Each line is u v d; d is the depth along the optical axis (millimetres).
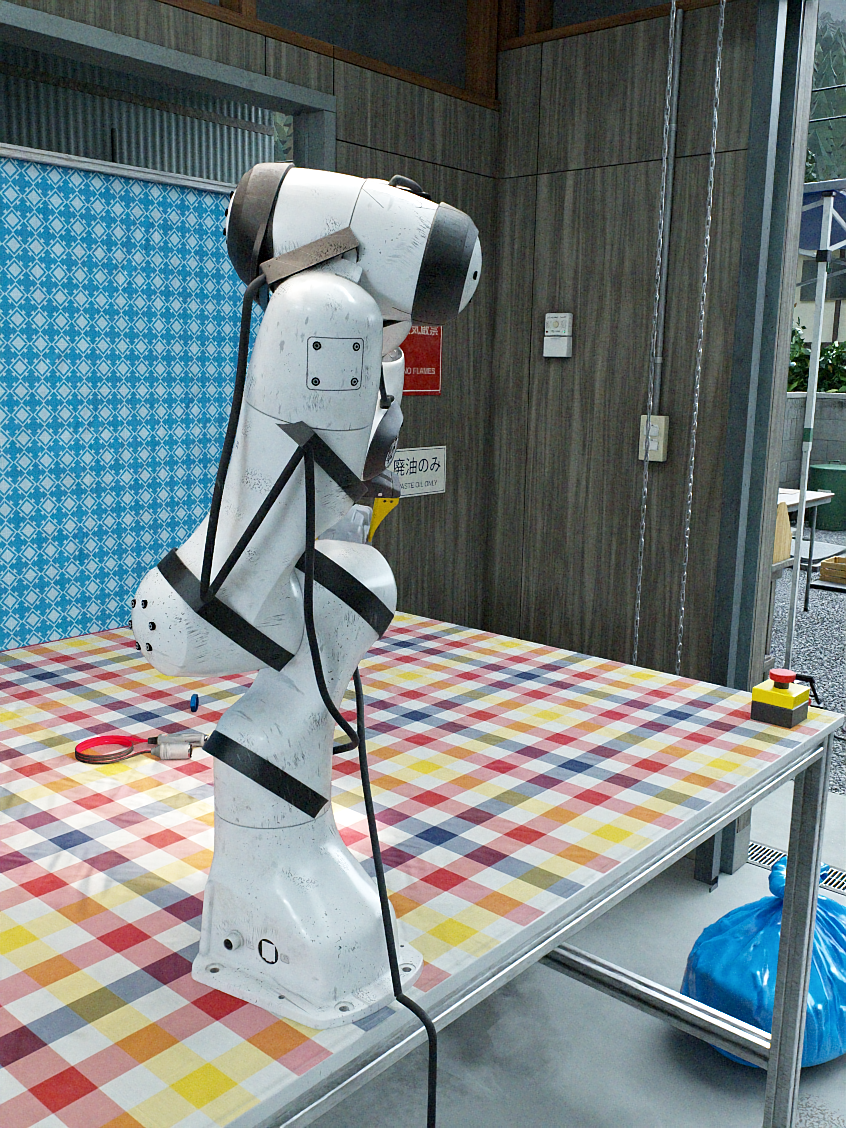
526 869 1158
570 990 2347
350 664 951
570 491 3091
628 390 2922
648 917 2666
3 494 1920
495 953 1006
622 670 1927
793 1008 1774
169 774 1402
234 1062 830
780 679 1645
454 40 3011
